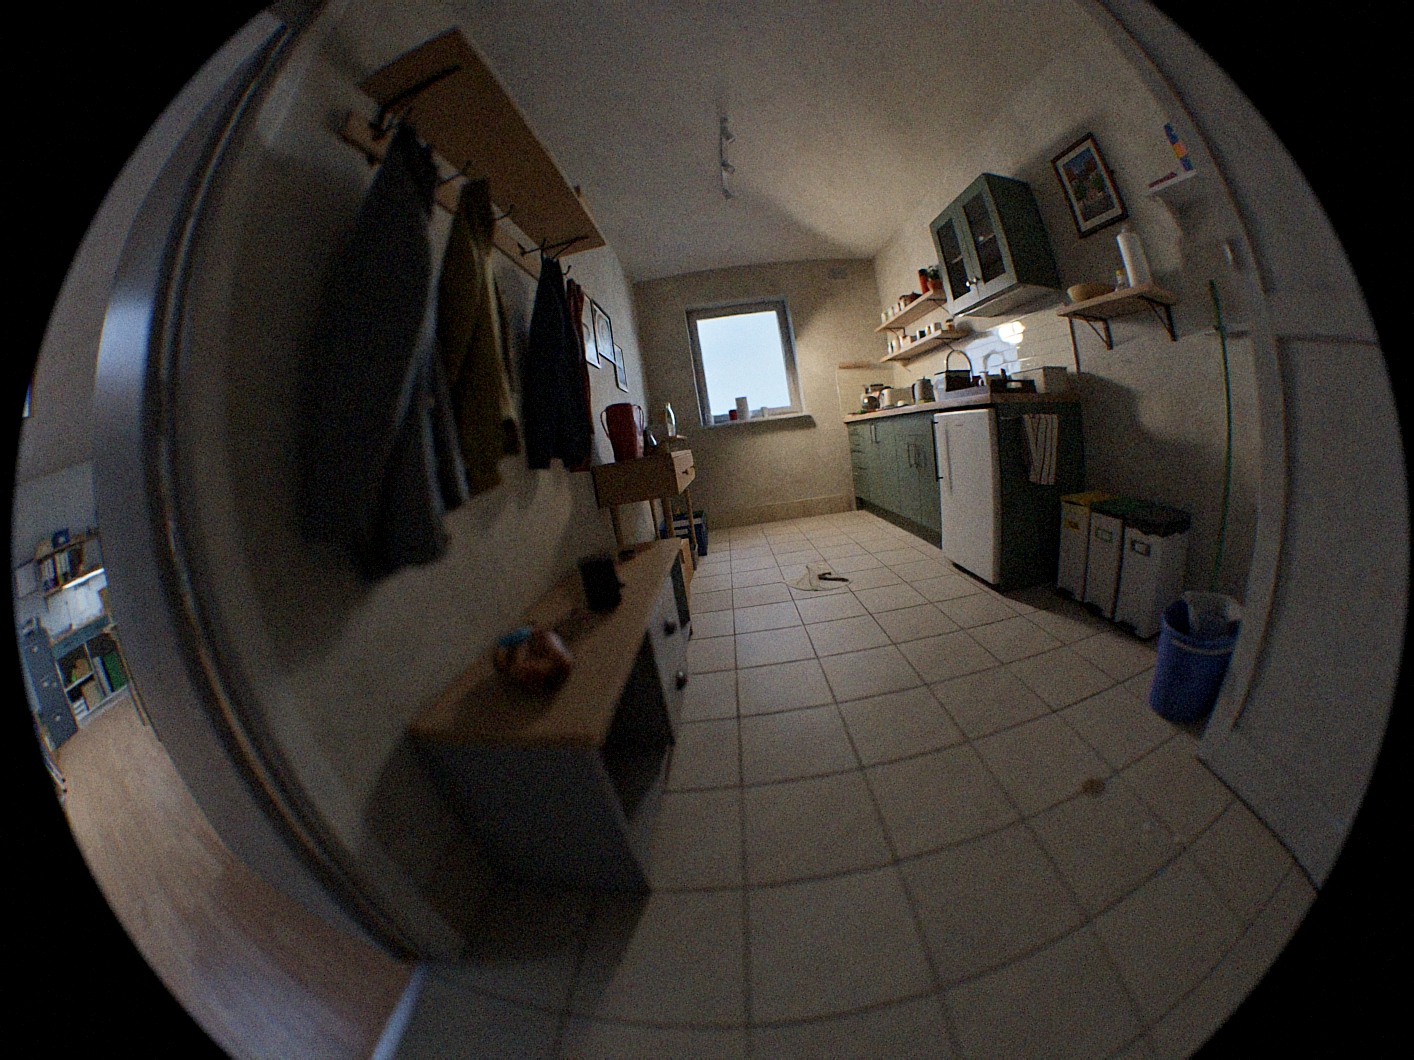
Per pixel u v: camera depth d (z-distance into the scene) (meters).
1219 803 0.331
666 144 1.632
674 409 3.949
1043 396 1.499
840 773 0.944
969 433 1.756
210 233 0.161
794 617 1.924
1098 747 0.714
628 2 0.599
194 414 0.230
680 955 0.526
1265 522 0.331
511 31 0.603
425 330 0.505
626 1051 0.327
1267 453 0.302
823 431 3.953
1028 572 1.694
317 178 0.327
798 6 0.651
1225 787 0.349
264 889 0.416
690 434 4.001
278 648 0.373
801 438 3.977
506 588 1.080
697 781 1.003
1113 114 0.469
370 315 0.438
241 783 0.297
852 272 3.557
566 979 0.465
